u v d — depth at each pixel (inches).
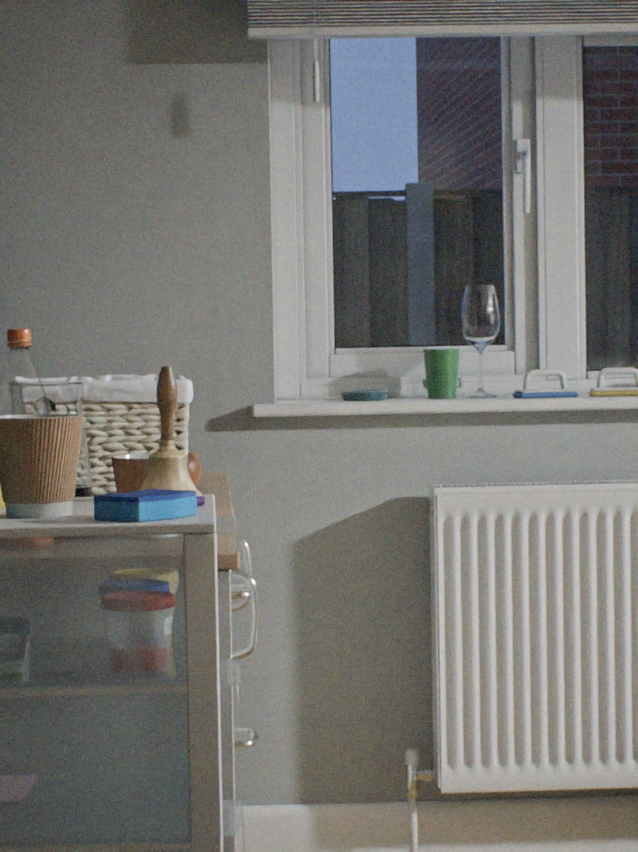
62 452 97.88
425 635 178.75
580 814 179.52
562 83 183.68
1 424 97.62
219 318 176.63
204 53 175.49
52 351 176.12
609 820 179.66
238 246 176.41
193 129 175.76
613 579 174.33
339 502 177.85
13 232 175.49
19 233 175.51
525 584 173.69
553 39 183.45
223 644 113.54
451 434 178.01
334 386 184.06
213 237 176.27
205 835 95.06
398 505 178.10
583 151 185.12
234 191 176.16
